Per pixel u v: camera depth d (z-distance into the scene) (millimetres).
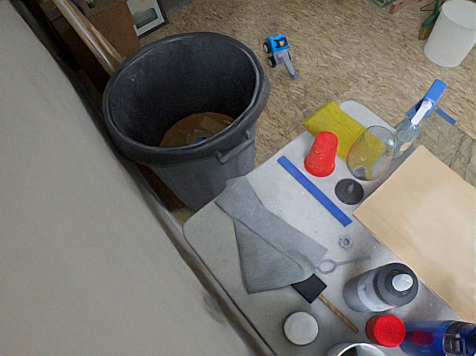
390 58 1901
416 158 649
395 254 559
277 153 754
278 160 740
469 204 588
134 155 877
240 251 643
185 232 676
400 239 569
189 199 1326
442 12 1640
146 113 1228
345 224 654
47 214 156
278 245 636
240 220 669
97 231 225
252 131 1093
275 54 1818
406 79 1805
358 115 791
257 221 669
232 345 401
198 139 1280
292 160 742
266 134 1677
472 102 1689
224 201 699
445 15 1606
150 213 708
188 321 285
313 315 574
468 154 1521
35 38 831
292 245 641
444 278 525
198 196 1242
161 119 1325
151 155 850
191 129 1371
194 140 1320
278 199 697
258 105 900
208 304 498
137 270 254
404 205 601
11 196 129
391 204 605
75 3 1354
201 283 638
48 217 155
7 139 166
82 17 1043
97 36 1045
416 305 563
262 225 662
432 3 2187
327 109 785
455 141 1565
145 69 1109
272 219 666
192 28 2192
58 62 1194
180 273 472
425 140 1584
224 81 1227
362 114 792
